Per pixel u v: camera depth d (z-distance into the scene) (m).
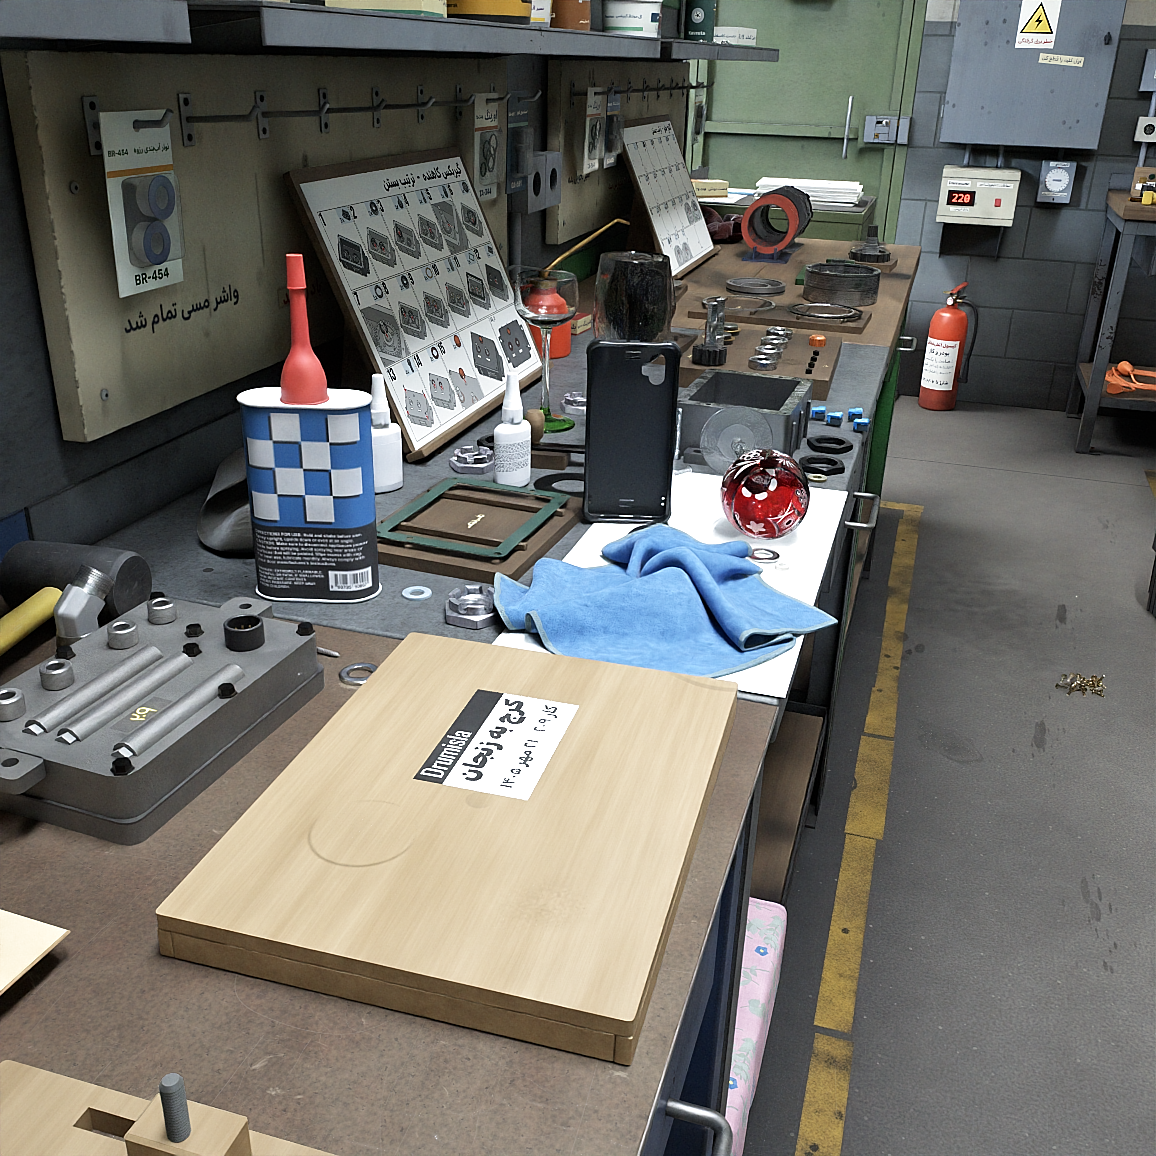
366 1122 0.487
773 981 1.517
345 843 0.615
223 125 1.100
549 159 1.926
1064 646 2.846
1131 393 4.234
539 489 1.197
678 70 2.743
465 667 0.794
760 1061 1.488
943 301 4.776
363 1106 0.494
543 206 1.932
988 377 4.839
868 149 4.677
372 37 0.919
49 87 0.886
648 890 0.586
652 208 2.321
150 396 1.056
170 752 0.667
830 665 2.088
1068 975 1.811
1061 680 2.675
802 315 1.970
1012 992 1.775
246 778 0.714
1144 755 2.401
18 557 0.885
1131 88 4.289
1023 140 4.297
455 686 0.770
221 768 0.714
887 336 1.925
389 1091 0.502
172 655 0.750
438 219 1.452
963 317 4.620
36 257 0.927
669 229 2.396
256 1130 0.482
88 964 0.566
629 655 0.863
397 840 0.618
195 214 1.079
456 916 0.565
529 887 0.586
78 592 0.821
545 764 0.688
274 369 1.313
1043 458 4.218
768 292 2.220
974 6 4.179
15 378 0.943
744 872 0.895
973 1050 1.668
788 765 1.935
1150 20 4.190
